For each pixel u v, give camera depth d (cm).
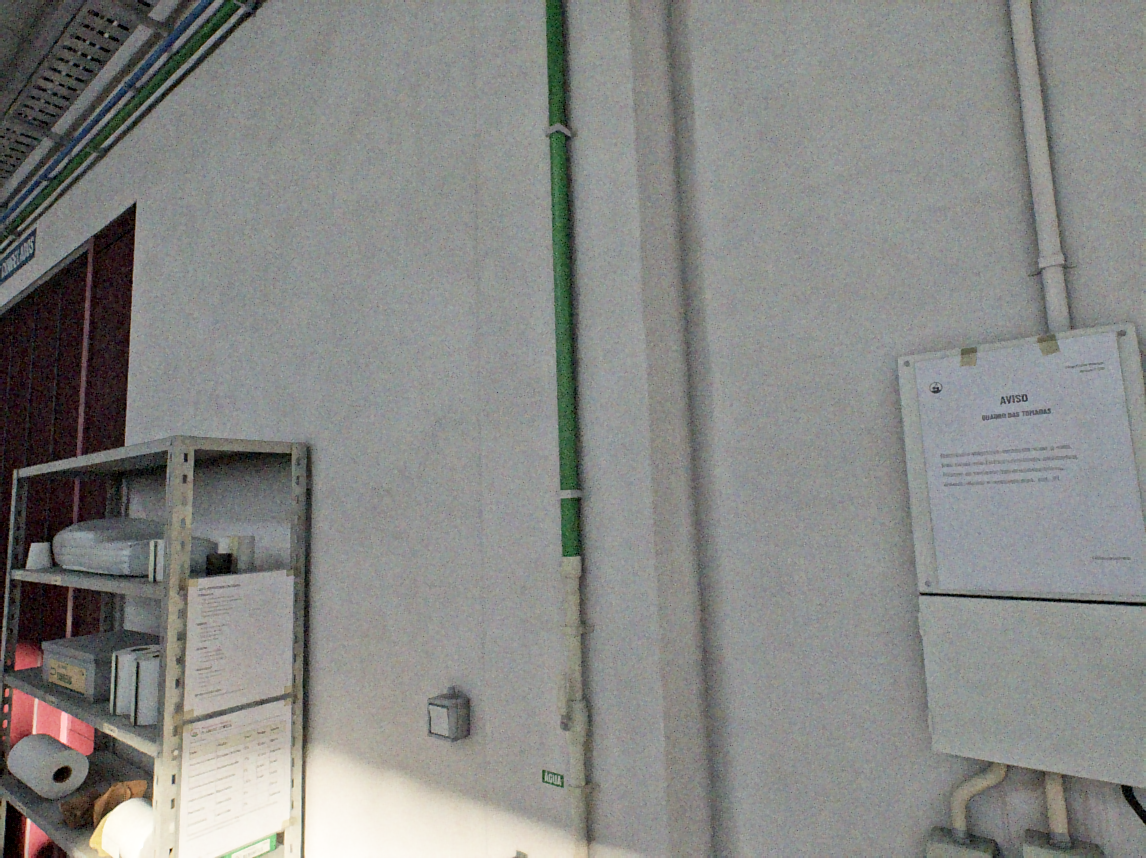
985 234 98.2
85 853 166.6
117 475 253.8
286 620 166.1
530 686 124.3
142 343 256.3
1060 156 93.2
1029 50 94.2
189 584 149.1
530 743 123.3
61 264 332.1
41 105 306.9
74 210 322.3
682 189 130.6
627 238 118.5
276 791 159.9
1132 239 87.7
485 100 144.5
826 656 107.4
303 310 185.6
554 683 120.9
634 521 113.1
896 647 101.3
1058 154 93.4
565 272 122.8
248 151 213.6
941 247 101.6
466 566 138.3
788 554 112.4
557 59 127.9
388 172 165.8
